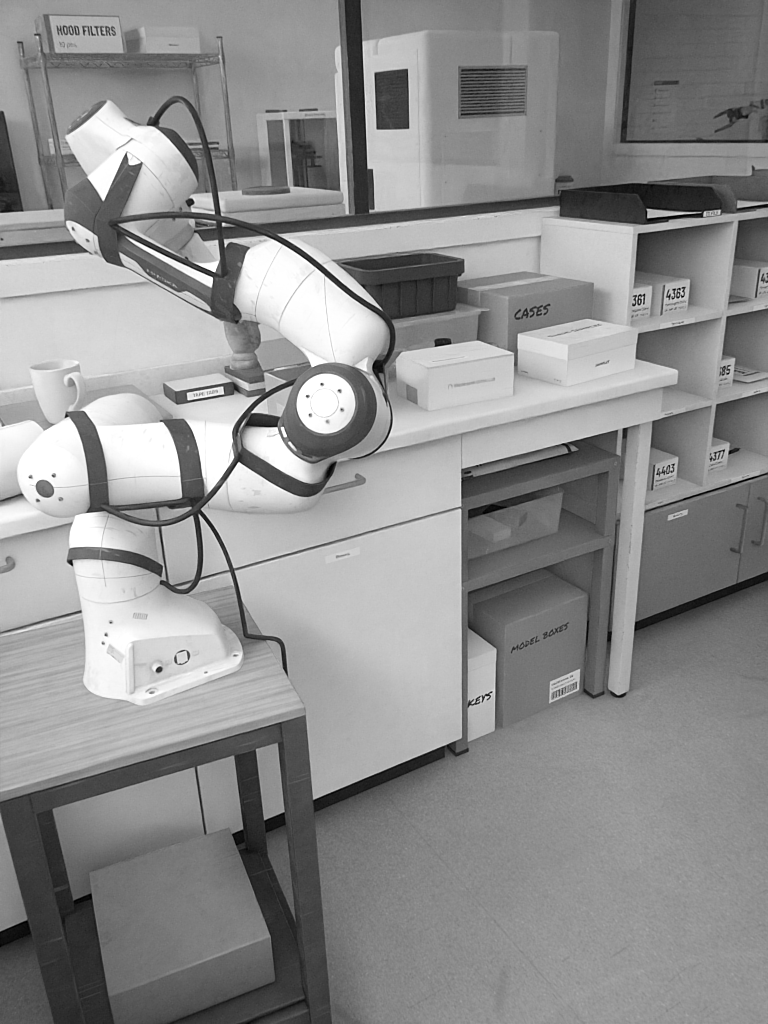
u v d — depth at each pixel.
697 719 2.280
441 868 1.859
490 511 2.276
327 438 1.021
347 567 1.750
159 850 1.591
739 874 1.821
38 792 1.098
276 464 1.081
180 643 1.250
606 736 2.230
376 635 1.845
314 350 1.098
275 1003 1.423
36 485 1.052
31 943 1.729
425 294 1.982
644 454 2.102
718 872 1.827
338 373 1.017
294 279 1.071
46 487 1.050
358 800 2.052
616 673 2.345
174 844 1.763
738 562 2.697
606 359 1.956
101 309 1.872
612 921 1.725
